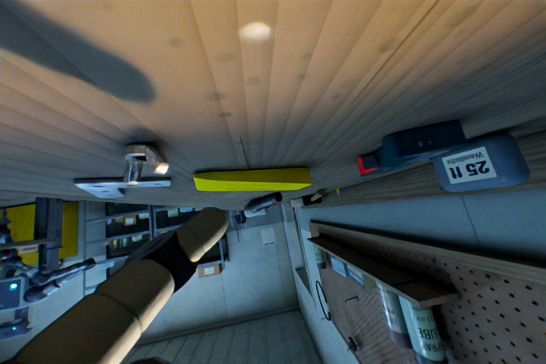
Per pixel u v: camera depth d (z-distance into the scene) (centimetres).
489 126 16.9
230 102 6.6
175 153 10.2
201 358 244.4
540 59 7.4
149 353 273.3
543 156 24.6
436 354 39.8
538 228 27.3
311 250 167.4
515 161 18.1
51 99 5.0
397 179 50.4
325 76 6.1
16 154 7.4
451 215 39.4
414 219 49.1
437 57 6.2
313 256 163.8
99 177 11.9
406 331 48.6
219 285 321.3
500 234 31.8
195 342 279.7
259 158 14.0
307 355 218.6
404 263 52.2
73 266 147.3
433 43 5.5
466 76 7.7
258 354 233.7
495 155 18.9
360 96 7.7
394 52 5.6
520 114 14.8
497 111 13.0
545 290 26.0
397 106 9.3
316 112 8.4
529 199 27.7
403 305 44.6
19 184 10.6
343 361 128.8
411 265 49.7
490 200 32.4
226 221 7.2
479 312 35.0
